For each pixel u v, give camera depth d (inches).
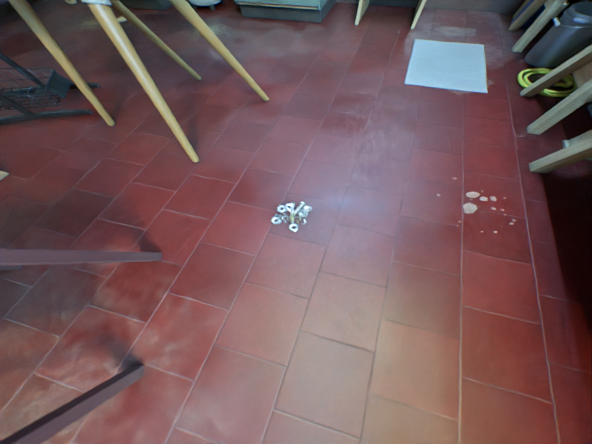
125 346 18.80
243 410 16.53
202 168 28.61
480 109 33.11
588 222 23.49
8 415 16.72
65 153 30.60
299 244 23.04
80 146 31.23
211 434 15.92
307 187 26.68
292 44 44.58
